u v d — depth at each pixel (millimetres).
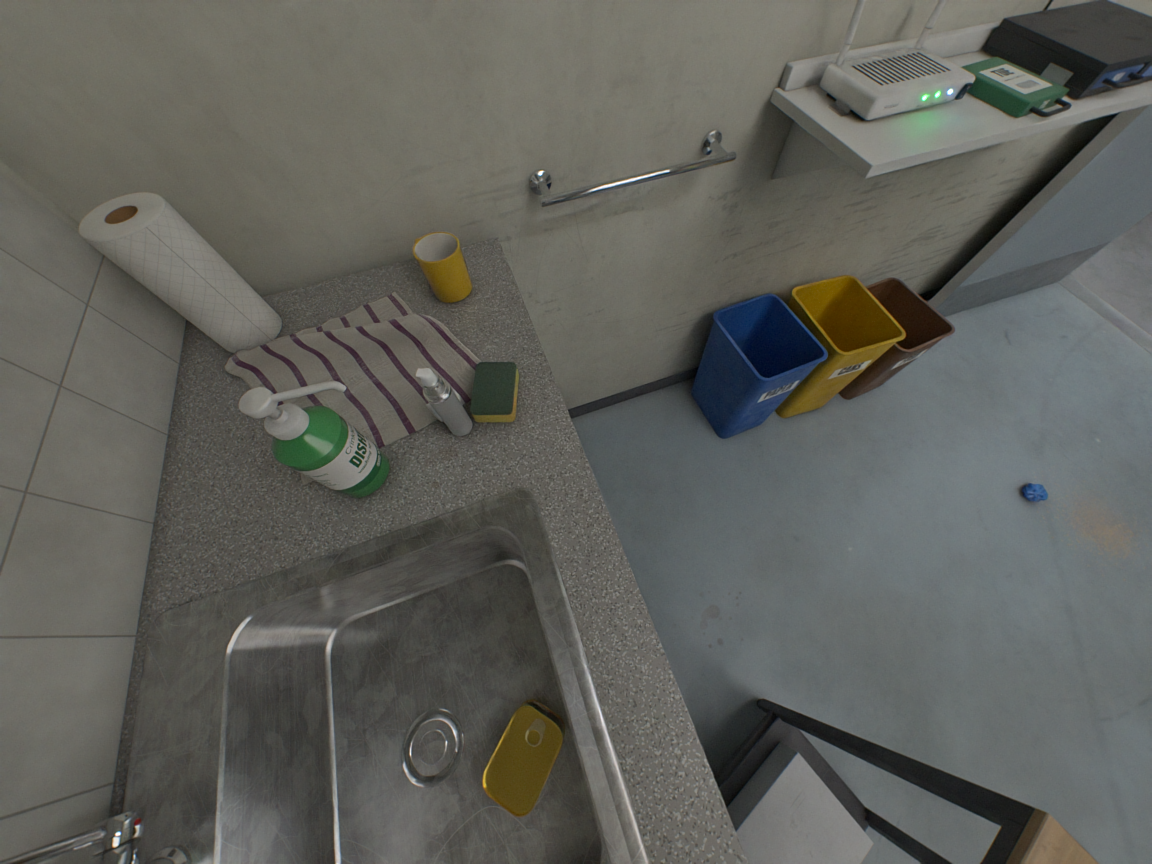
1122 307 1864
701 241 1062
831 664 1212
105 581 463
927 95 689
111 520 490
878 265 1489
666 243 1025
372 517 539
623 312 1198
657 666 448
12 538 395
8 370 437
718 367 1382
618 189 848
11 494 405
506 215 809
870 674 1197
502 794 487
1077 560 1334
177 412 627
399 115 611
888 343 1220
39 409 454
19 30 429
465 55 579
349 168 647
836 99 741
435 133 647
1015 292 1874
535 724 519
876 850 1014
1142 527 1380
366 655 609
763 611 1287
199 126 544
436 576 621
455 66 585
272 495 557
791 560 1359
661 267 1093
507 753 506
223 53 496
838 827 856
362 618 634
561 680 442
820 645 1237
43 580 408
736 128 823
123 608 472
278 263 732
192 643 469
